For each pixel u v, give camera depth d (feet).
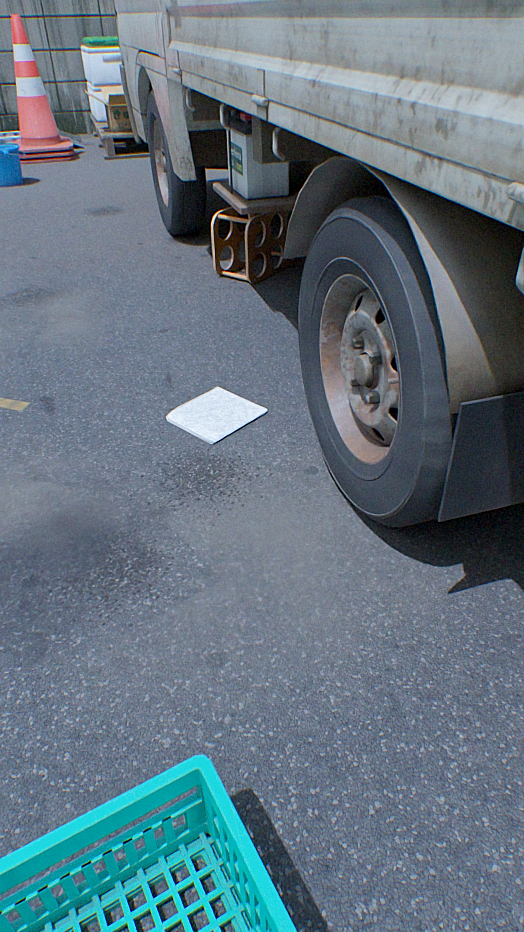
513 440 2.599
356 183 3.523
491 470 2.664
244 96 4.034
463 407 2.408
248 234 6.678
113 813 1.934
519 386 2.484
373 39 2.455
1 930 1.960
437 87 2.110
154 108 7.720
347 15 2.617
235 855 1.996
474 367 2.417
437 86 2.112
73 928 2.061
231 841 1.923
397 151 2.377
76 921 2.077
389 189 2.555
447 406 2.644
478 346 2.406
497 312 2.430
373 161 2.567
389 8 2.304
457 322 2.387
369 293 3.315
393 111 2.339
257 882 1.772
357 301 3.452
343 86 2.686
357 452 3.662
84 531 3.709
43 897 1.984
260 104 3.651
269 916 1.736
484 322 2.414
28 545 3.618
